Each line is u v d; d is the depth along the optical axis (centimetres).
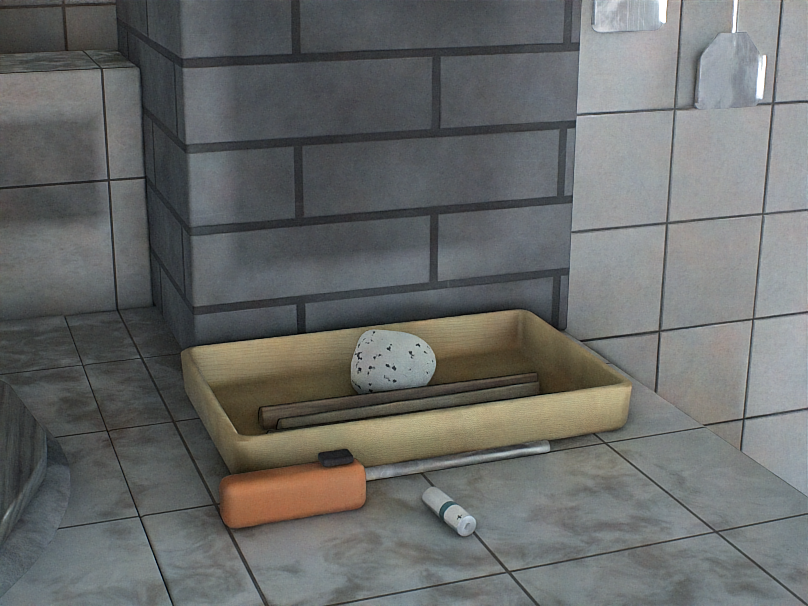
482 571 80.7
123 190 126.1
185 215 109.0
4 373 112.4
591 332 171.8
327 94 108.6
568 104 116.8
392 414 98.5
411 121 112.0
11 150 121.3
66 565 81.0
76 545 83.4
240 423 100.9
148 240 128.6
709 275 175.8
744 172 173.0
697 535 85.2
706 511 88.5
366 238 113.7
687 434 100.8
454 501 86.7
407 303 117.0
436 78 111.6
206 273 109.5
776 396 186.3
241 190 108.4
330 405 101.3
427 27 110.0
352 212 112.5
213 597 77.5
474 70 112.6
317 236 112.0
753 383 184.1
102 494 90.4
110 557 82.0
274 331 113.2
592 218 166.7
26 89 120.1
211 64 104.4
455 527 84.5
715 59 159.7
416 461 89.8
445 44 111.0
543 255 120.5
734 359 181.6
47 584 78.7
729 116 169.6
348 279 114.3
